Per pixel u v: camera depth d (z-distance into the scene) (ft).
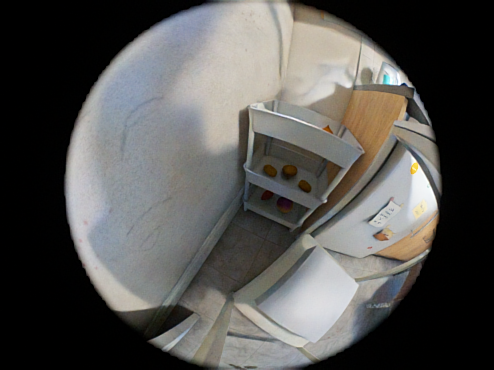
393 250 1.021
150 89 0.281
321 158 2.788
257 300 1.016
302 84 1.754
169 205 0.774
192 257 1.406
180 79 0.394
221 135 1.065
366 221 1.033
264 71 1.075
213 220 1.691
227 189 1.746
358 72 0.833
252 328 0.955
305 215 1.753
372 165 0.651
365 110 0.870
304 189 1.701
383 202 0.747
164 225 0.765
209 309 1.151
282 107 1.555
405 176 0.428
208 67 0.485
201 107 0.674
